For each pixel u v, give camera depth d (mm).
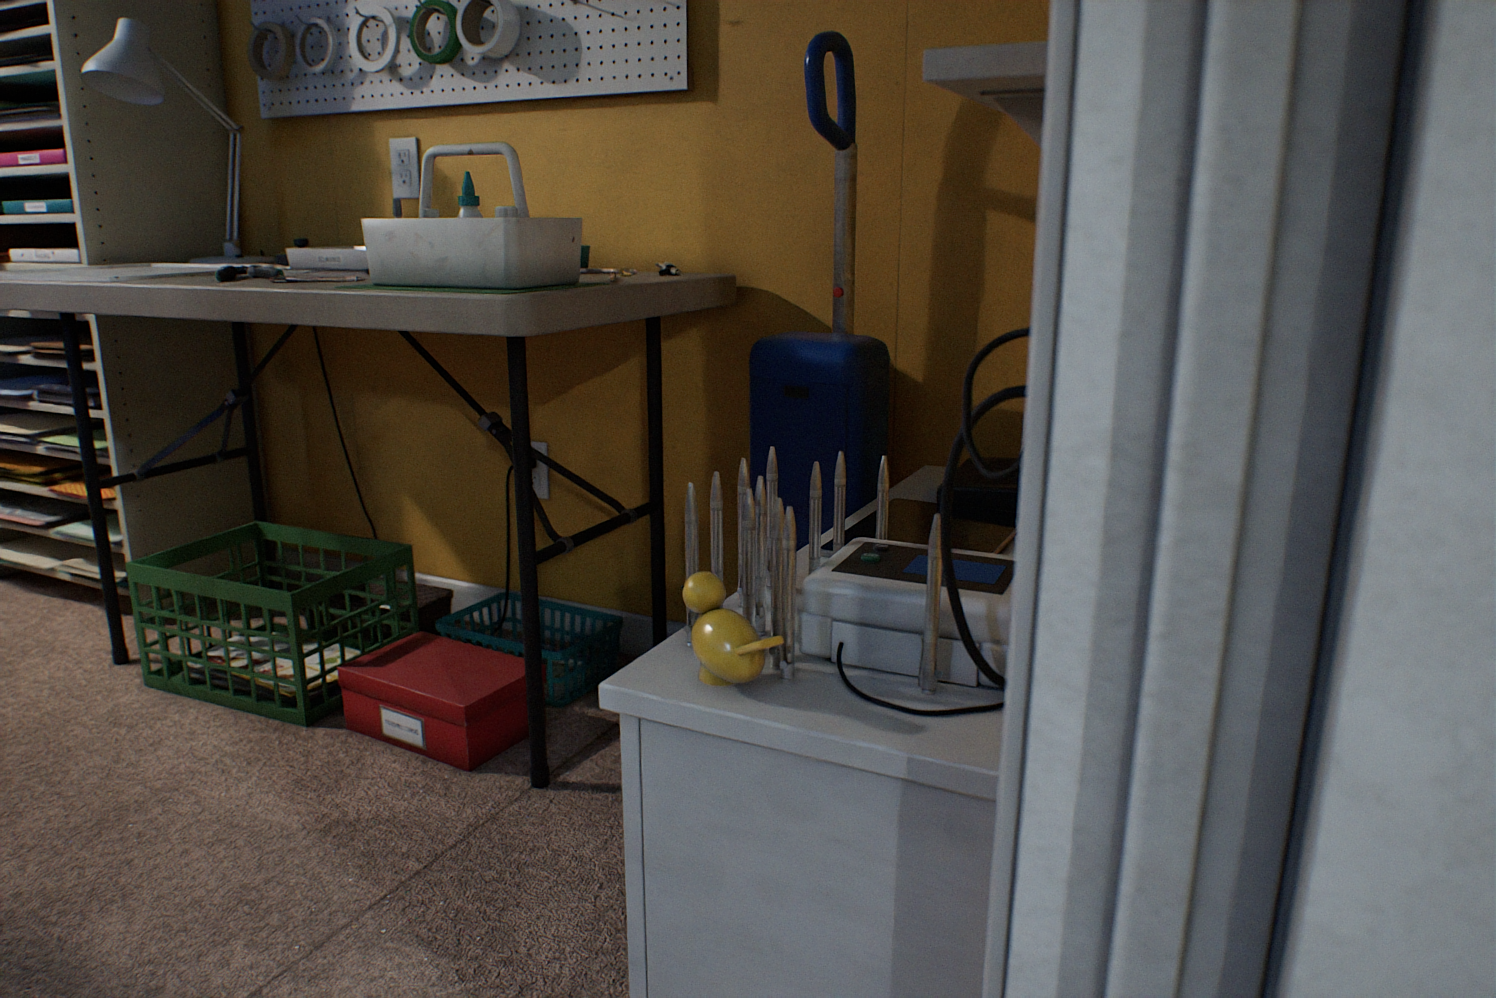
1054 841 538
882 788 748
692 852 839
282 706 1860
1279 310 438
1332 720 432
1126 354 469
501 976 1201
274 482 2472
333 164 2169
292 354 2348
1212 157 426
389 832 1486
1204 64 420
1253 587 467
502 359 2090
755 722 771
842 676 829
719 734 788
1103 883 531
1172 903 506
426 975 1202
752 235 1794
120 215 2083
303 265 1980
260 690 1900
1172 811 496
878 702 791
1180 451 458
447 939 1263
